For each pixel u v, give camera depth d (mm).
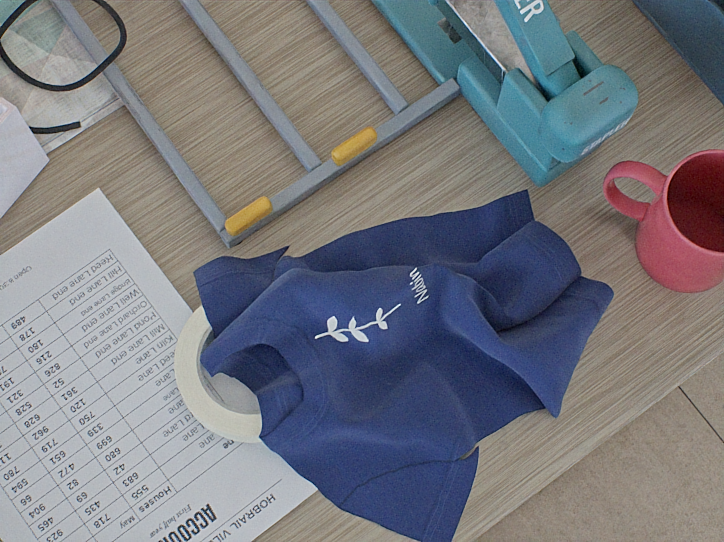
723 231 954
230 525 884
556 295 926
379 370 916
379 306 887
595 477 1656
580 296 926
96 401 910
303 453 891
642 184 969
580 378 922
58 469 895
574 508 1644
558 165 931
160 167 969
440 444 889
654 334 932
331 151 975
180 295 938
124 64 996
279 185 966
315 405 882
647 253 923
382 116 984
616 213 961
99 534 881
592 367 924
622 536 1633
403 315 908
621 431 1675
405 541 885
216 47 985
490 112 950
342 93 990
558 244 926
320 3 994
